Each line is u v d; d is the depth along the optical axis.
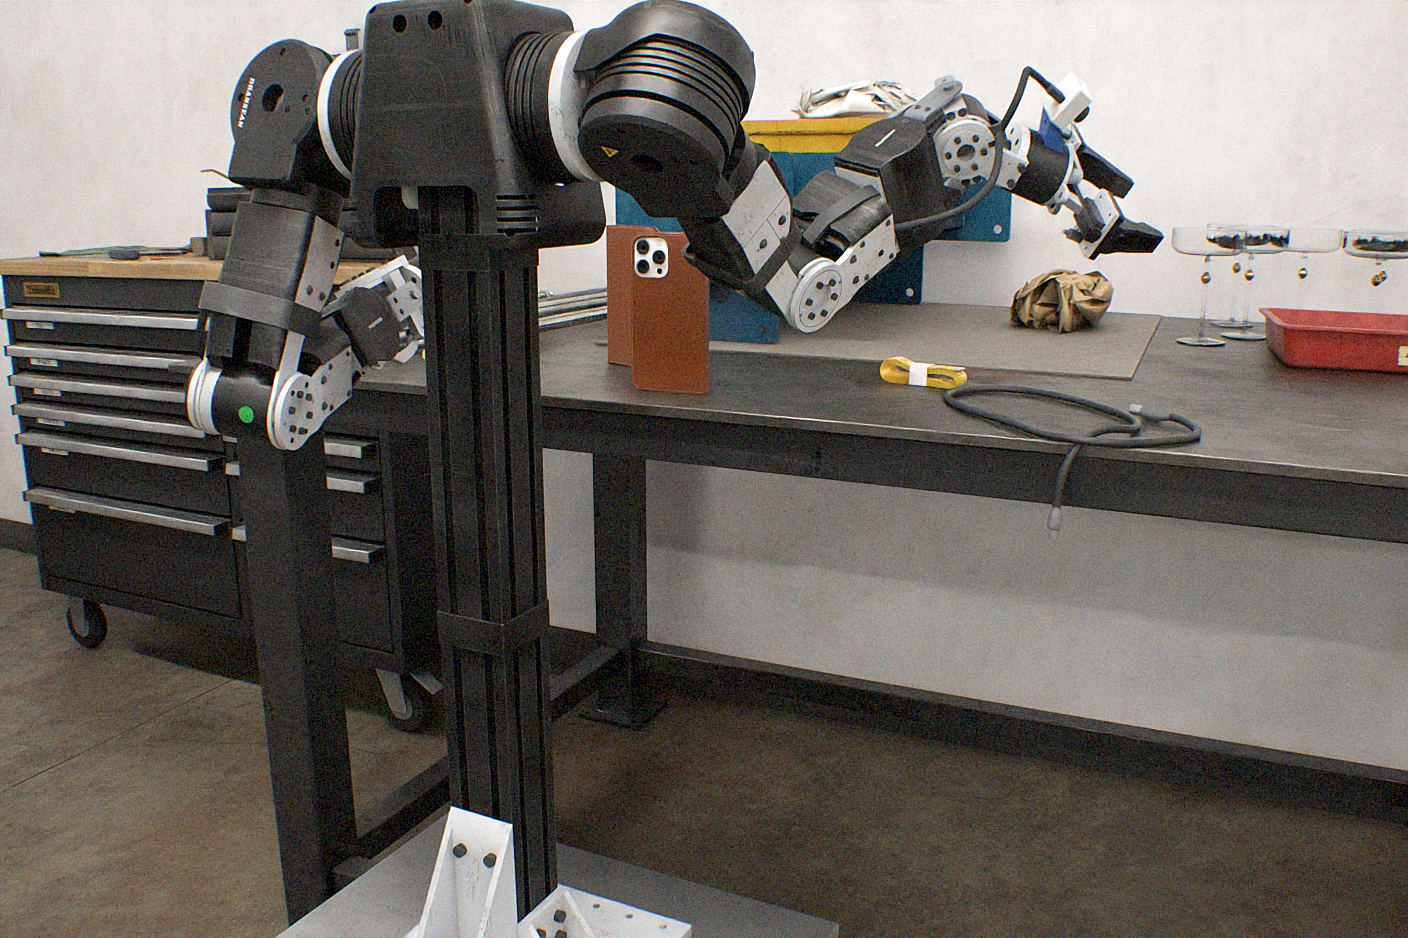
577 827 2.141
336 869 1.705
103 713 2.578
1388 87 1.859
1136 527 2.199
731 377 1.391
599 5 2.442
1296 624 2.107
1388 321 1.608
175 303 2.469
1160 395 1.281
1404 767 2.072
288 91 0.851
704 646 2.671
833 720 2.564
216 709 2.609
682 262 1.254
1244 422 1.138
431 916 0.927
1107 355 1.546
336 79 0.828
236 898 1.908
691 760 2.392
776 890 1.945
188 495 2.575
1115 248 0.998
